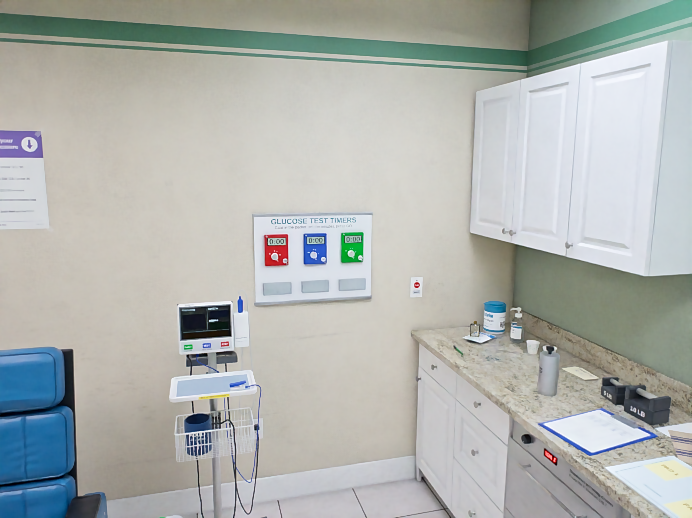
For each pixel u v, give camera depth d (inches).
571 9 100.44
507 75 113.74
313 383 113.33
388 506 113.01
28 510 72.41
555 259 107.83
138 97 95.31
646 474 62.07
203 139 99.41
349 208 109.16
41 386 73.11
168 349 103.99
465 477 97.73
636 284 87.89
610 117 74.98
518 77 114.50
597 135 77.55
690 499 57.44
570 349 103.14
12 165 91.70
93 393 101.55
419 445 118.61
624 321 90.72
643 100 69.62
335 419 116.09
